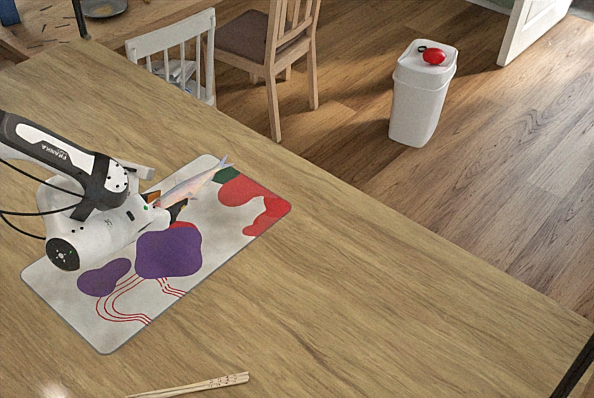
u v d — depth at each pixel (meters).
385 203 2.747
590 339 0.845
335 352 1.216
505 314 1.295
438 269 1.381
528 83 3.512
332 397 1.145
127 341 1.220
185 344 1.220
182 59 2.272
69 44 2.065
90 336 1.225
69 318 1.255
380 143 3.066
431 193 2.804
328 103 3.310
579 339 1.254
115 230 1.121
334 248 1.419
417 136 2.995
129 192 1.184
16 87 1.868
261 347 1.220
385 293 1.327
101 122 1.750
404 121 2.966
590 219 2.707
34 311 1.268
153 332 1.239
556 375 1.192
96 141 1.686
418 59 2.870
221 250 1.402
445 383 1.173
